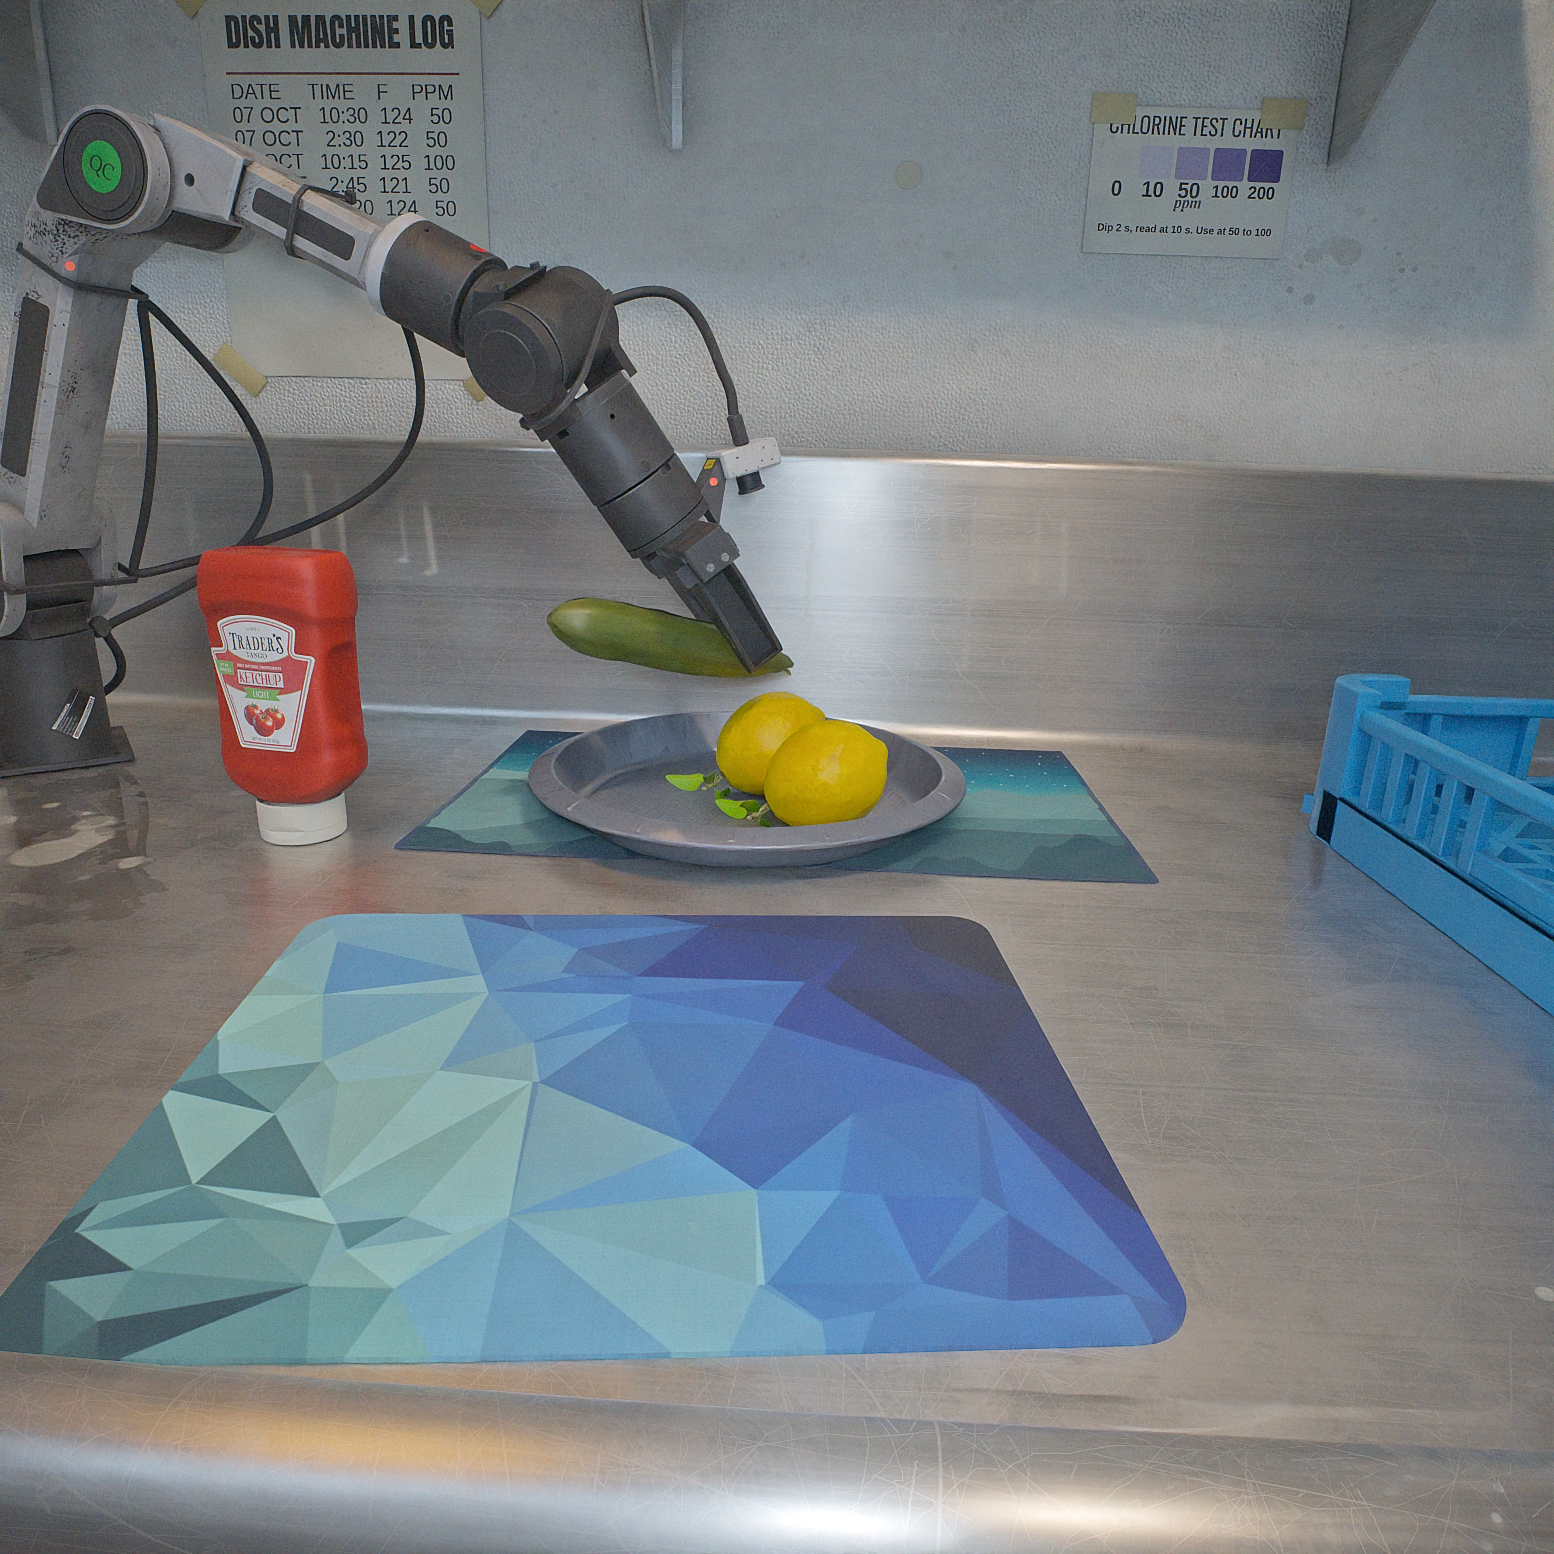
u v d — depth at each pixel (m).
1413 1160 0.371
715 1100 0.391
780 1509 0.205
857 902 0.566
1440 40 0.756
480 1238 0.320
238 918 0.526
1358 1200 0.350
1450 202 0.788
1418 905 0.570
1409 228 0.794
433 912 0.539
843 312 0.832
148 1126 0.365
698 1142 0.367
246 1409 0.219
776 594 0.851
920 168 0.799
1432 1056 0.436
